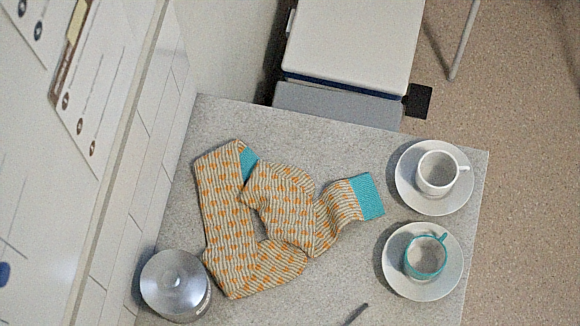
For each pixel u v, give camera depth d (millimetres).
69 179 827
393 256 1279
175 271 1165
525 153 2291
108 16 836
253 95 2035
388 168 1335
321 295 1276
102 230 1006
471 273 2194
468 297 2175
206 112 1366
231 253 1282
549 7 2424
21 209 719
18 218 716
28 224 742
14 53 641
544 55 2378
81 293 977
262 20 1931
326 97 1941
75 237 881
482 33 2399
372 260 1292
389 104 1935
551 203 2248
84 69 801
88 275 984
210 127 1358
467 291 2180
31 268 770
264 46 2046
